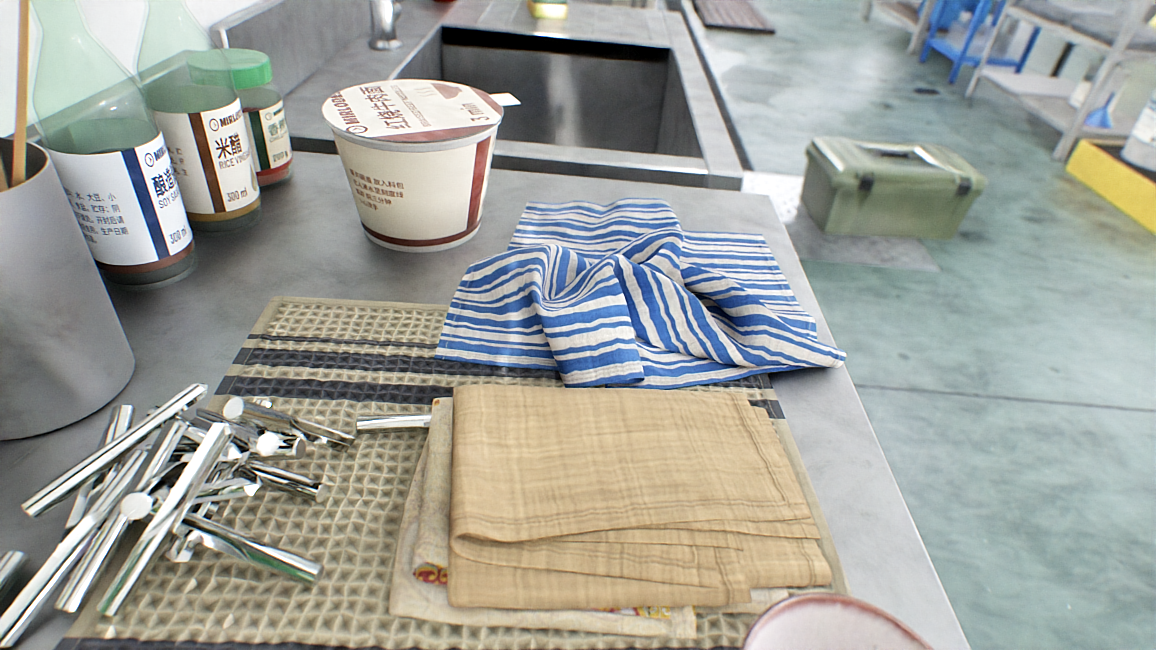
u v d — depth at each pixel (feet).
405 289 1.563
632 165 2.278
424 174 1.539
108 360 1.175
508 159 2.272
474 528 0.936
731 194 2.145
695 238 1.875
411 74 3.108
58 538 0.980
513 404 1.152
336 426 1.185
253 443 0.931
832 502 1.157
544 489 1.044
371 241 1.722
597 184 2.117
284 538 0.996
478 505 0.976
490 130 1.582
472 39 3.639
